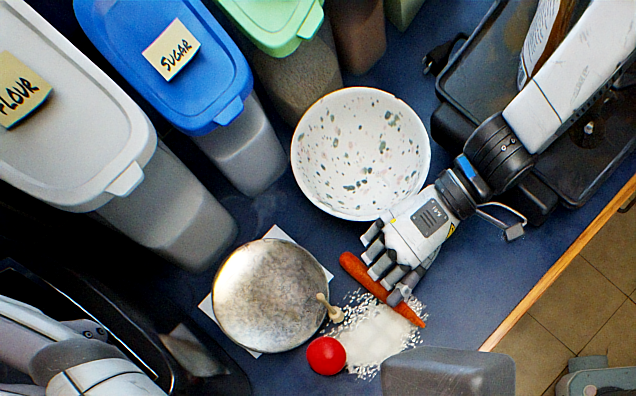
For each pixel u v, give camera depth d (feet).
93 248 2.175
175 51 1.644
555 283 5.319
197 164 2.213
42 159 1.465
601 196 2.277
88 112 1.477
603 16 1.386
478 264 2.238
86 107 1.477
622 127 2.083
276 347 2.125
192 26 1.669
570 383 4.533
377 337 2.199
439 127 2.039
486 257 2.241
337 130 2.116
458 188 1.699
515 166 1.636
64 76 1.479
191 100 1.657
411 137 2.074
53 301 1.701
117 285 1.691
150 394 0.462
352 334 2.195
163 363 1.546
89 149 1.471
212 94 1.661
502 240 2.248
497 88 2.071
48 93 1.454
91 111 1.477
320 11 1.682
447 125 2.018
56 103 1.472
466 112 2.033
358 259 2.148
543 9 1.742
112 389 0.442
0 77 1.454
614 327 5.317
